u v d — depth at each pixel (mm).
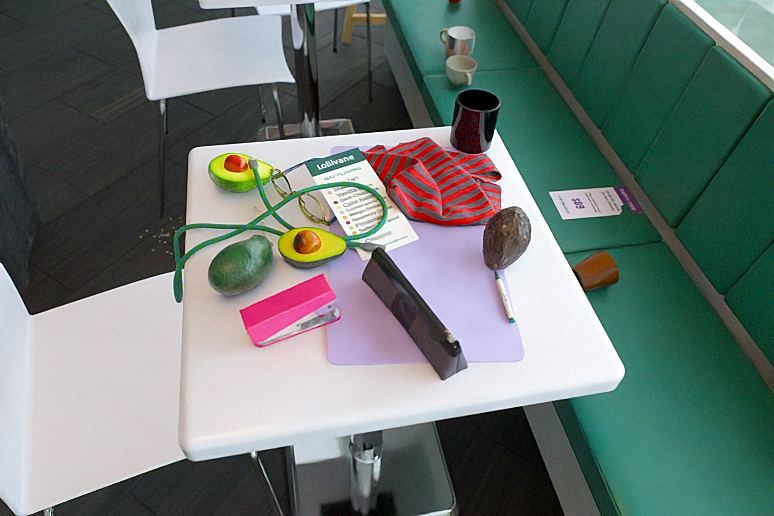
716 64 1242
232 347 772
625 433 1058
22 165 1827
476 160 1042
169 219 1997
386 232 914
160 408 1044
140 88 2516
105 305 1193
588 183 1527
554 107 1759
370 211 933
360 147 1065
